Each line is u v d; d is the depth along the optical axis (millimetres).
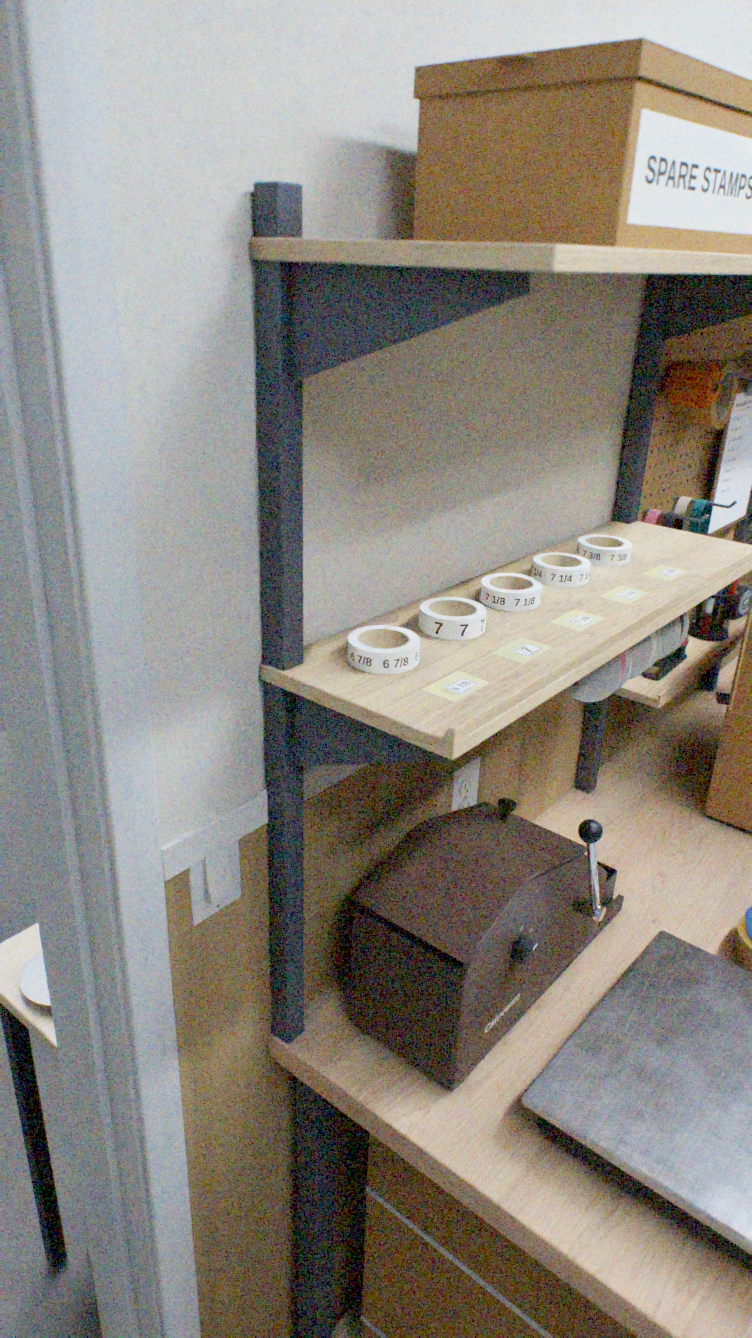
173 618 843
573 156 729
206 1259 1205
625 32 1130
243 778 985
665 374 1476
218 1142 1146
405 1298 1339
